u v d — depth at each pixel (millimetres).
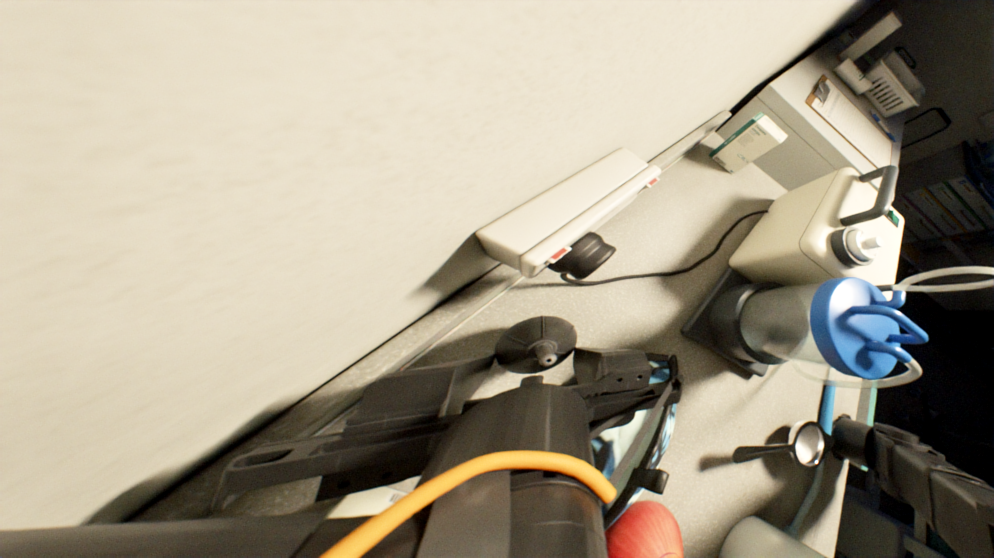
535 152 104
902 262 2786
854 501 1279
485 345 247
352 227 68
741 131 430
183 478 133
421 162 66
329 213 59
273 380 111
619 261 340
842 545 1187
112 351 50
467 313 223
